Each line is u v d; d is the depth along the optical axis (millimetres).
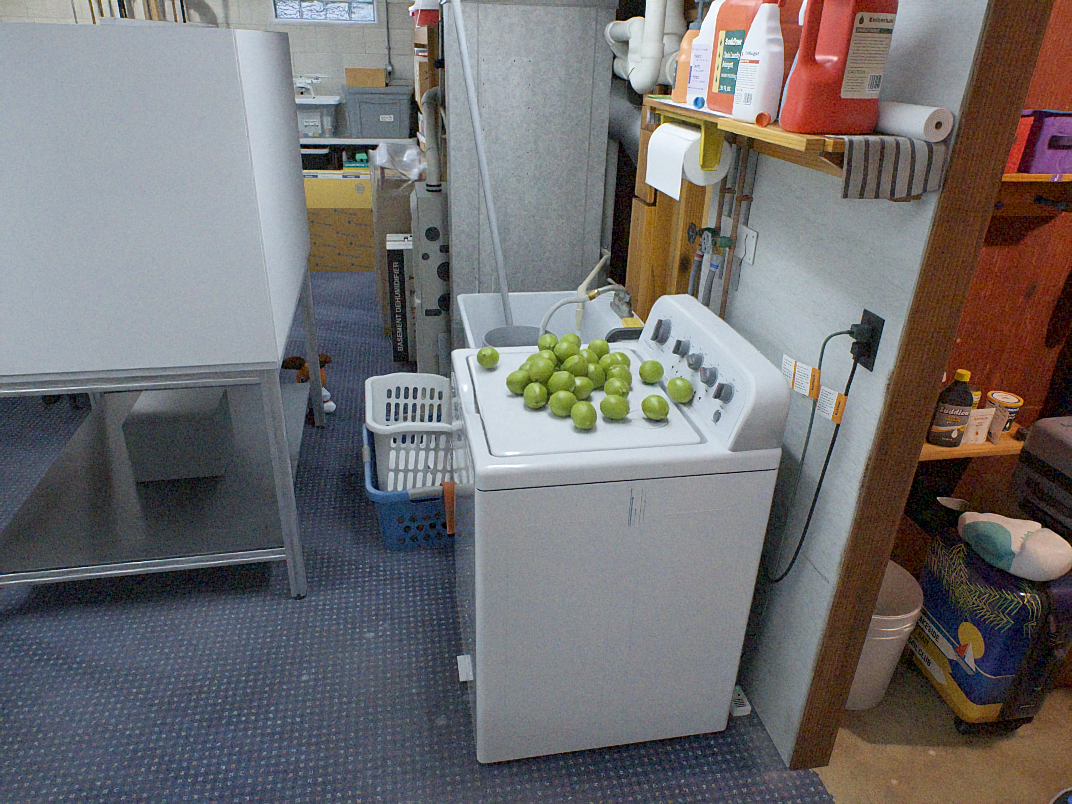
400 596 2510
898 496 1585
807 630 1815
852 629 1744
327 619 2401
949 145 1269
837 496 1657
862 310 1532
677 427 1714
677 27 2300
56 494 2599
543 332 2494
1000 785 1926
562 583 1696
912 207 1368
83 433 2997
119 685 2136
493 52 2822
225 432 2824
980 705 1961
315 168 6293
